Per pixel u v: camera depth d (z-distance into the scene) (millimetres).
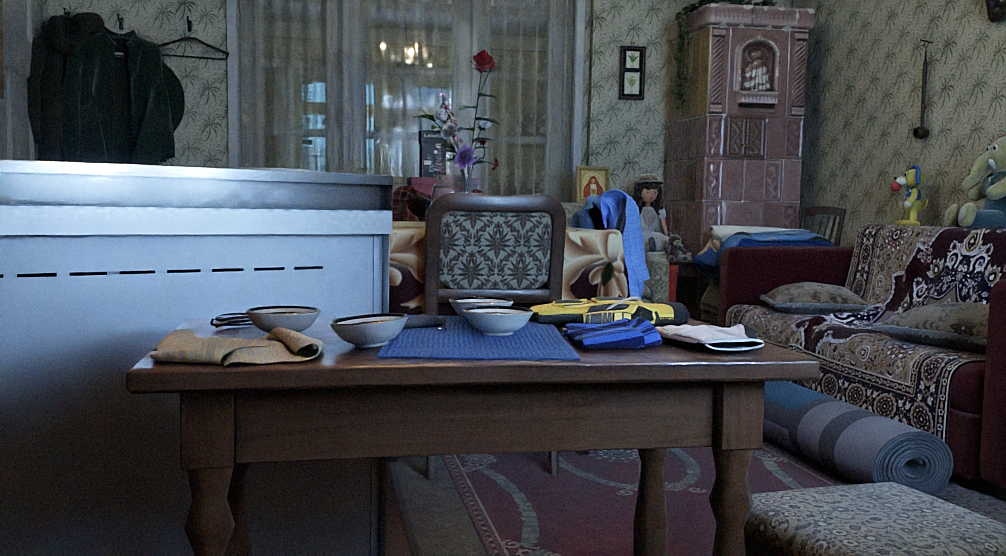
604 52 6003
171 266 1702
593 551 2392
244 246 1776
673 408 1245
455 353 1165
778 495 1589
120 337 1661
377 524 1992
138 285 1671
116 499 1679
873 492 1603
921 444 2898
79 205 1578
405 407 1176
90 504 1654
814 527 1432
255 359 1088
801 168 6072
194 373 1058
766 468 3188
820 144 5848
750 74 5478
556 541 2455
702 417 1254
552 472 3051
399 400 1174
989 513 2759
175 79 5590
